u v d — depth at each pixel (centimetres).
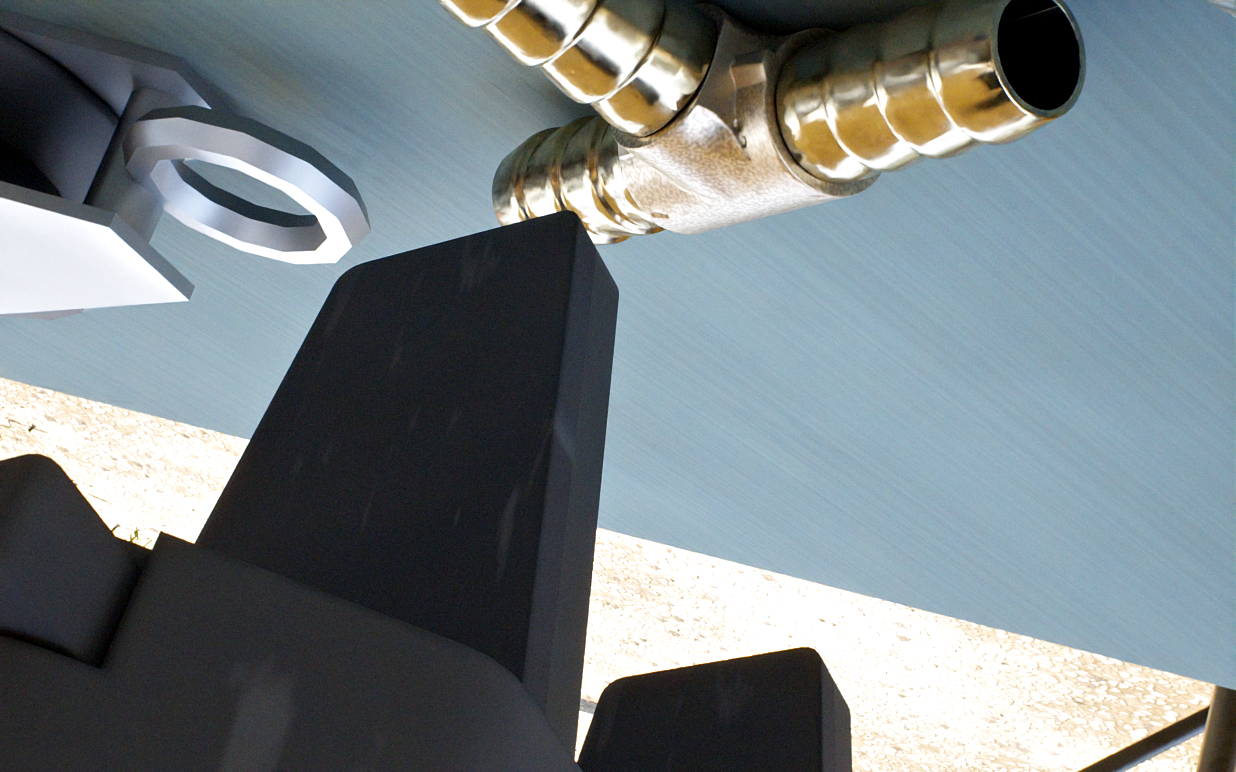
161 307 35.9
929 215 24.7
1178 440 28.1
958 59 19.2
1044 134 22.3
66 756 8.9
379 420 15.2
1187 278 24.1
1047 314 26.0
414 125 26.7
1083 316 25.8
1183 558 31.8
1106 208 23.3
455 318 15.8
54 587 9.2
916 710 360.2
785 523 35.9
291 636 9.6
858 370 29.3
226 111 27.9
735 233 26.6
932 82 19.6
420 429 14.9
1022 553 33.7
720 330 29.5
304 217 27.8
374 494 14.6
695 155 21.5
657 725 18.9
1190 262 23.8
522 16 20.5
